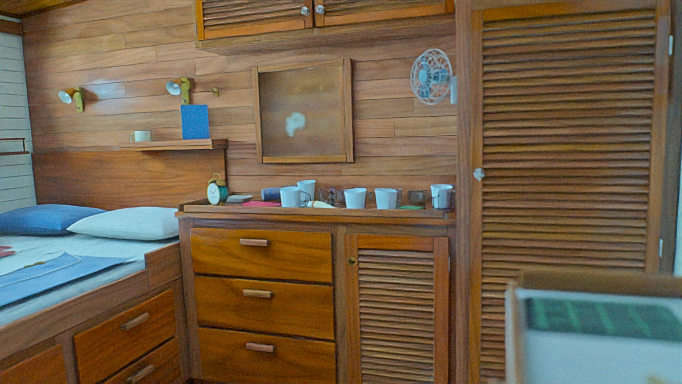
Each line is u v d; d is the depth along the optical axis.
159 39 2.577
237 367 2.109
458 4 1.504
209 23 2.165
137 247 2.190
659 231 1.393
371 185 2.313
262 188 2.501
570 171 1.454
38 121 2.934
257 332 2.075
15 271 1.785
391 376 1.883
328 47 2.288
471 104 1.514
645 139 1.374
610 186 1.427
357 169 2.325
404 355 1.863
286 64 2.344
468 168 1.563
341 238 1.892
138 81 2.657
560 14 1.400
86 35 2.730
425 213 1.750
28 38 2.873
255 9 2.093
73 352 1.608
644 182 1.390
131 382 1.806
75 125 2.843
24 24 2.868
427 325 1.818
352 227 1.871
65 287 1.622
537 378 0.612
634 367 0.627
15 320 1.413
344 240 1.867
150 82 2.633
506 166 1.507
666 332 0.722
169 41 2.559
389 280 1.835
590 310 0.824
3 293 1.542
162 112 2.634
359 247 1.852
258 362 2.071
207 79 2.517
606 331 0.737
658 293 0.864
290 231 1.939
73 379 1.607
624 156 1.398
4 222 2.499
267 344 2.043
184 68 2.553
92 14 2.696
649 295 0.869
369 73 2.242
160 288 2.032
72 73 2.799
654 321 0.765
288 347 2.012
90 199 2.856
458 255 1.612
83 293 1.653
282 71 2.366
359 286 1.874
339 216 1.859
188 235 2.120
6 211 2.820
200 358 2.168
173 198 2.663
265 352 2.052
